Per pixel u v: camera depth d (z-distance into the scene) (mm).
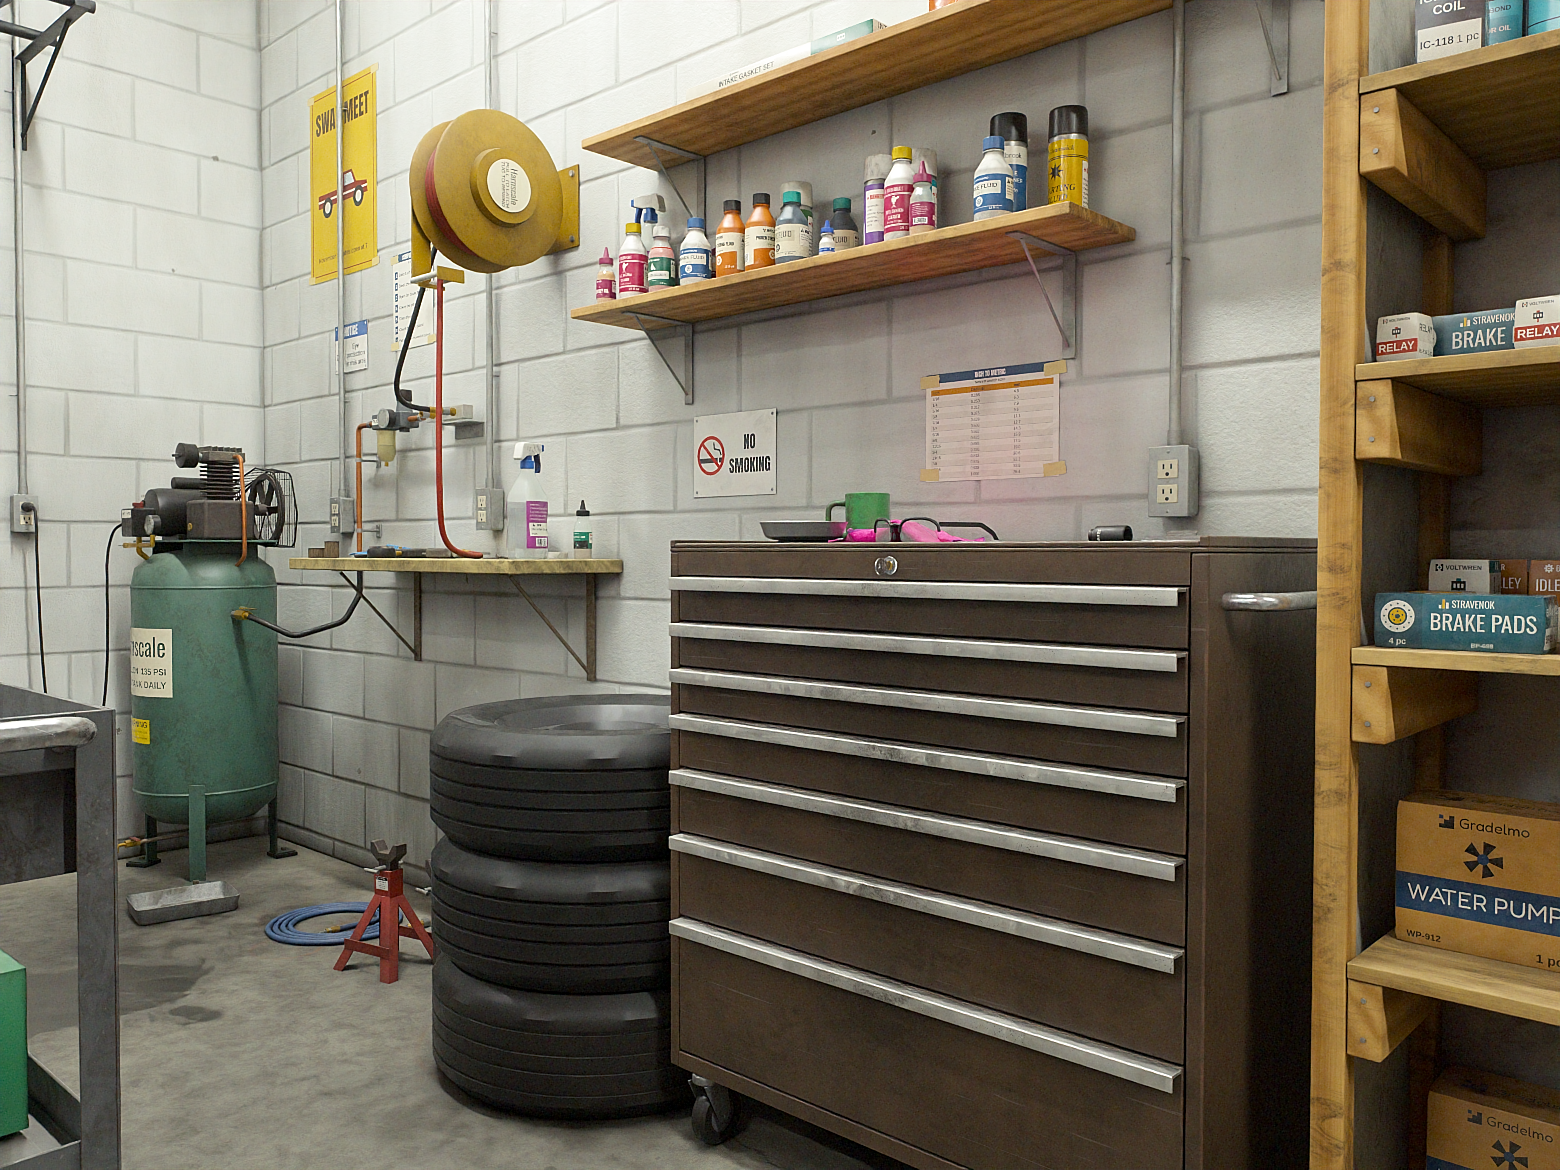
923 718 1671
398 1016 2570
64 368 3726
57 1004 2636
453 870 2162
